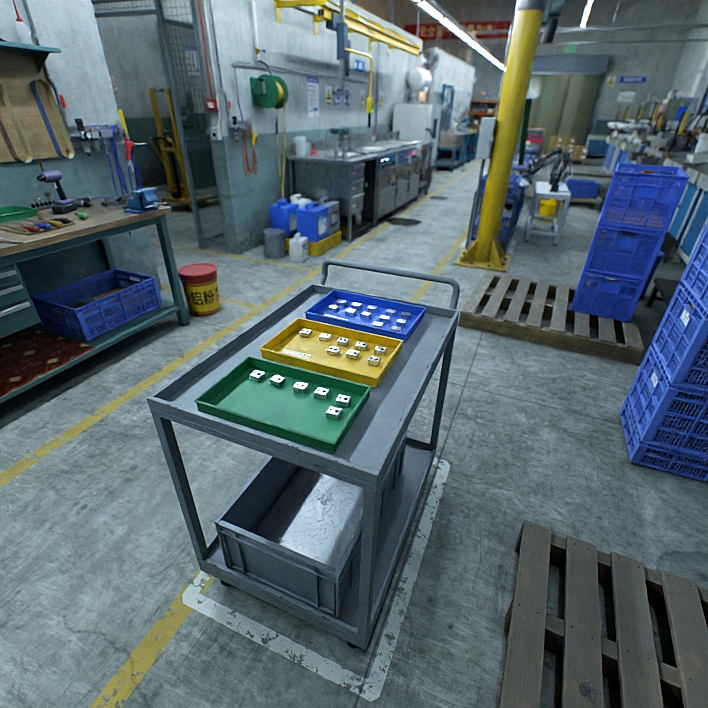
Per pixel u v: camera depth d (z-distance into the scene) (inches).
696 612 48.94
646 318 131.00
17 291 77.48
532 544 56.10
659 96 549.21
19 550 58.97
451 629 51.40
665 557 60.45
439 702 45.05
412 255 180.97
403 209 262.01
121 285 117.74
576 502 68.58
